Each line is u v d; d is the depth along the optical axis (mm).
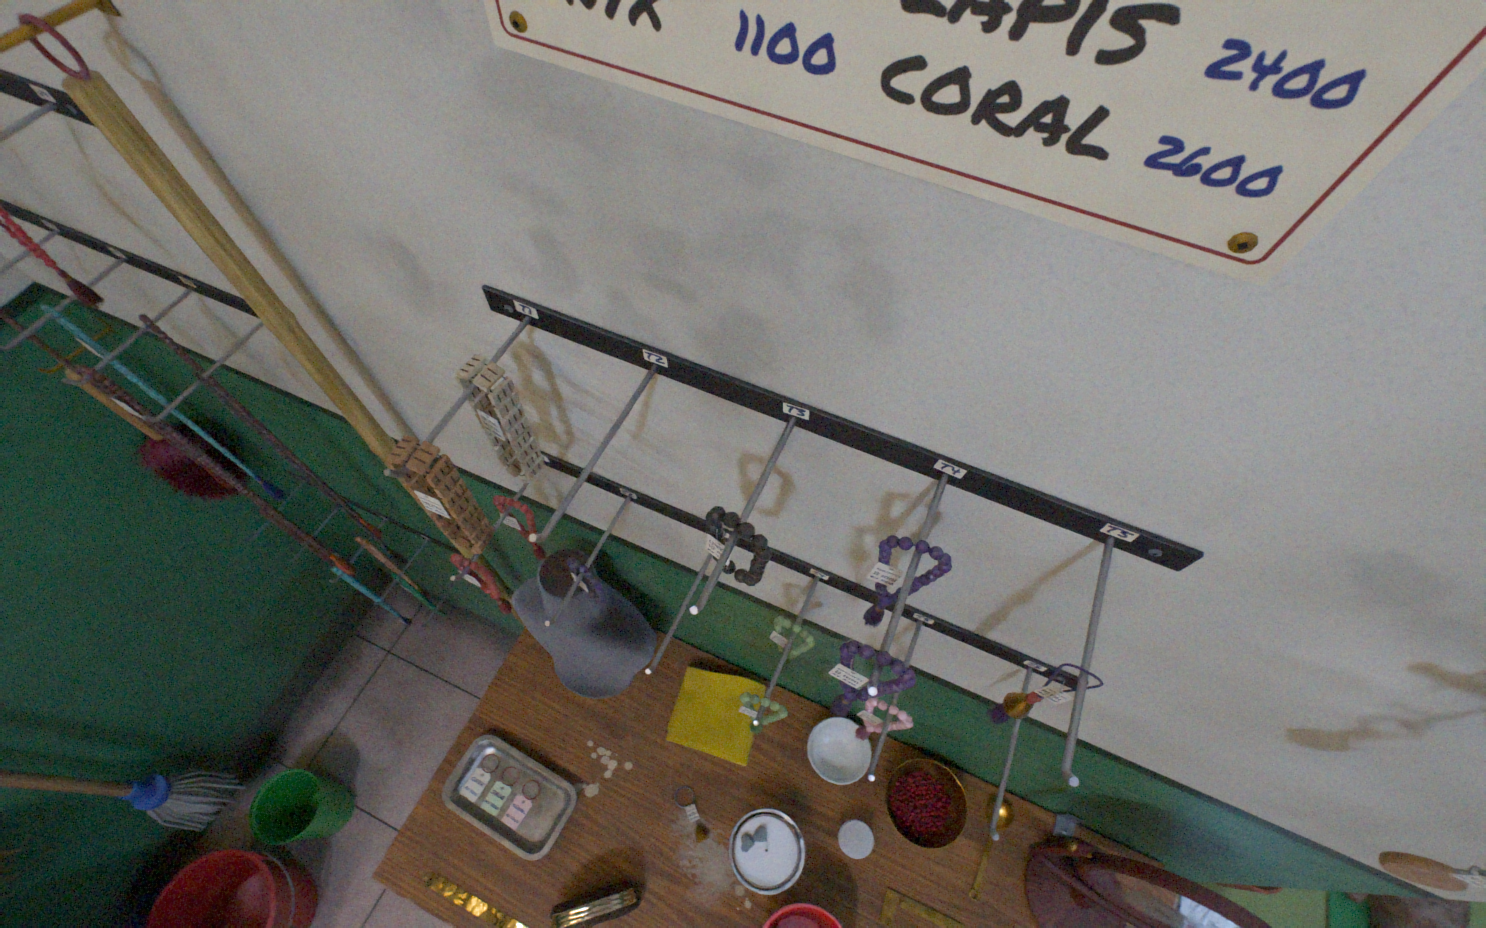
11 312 908
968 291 282
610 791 914
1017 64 204
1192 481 315
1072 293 262
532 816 898
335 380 604
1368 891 653
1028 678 547
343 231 460
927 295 293
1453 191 186
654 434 509
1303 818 577
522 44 274
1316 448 272
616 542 765
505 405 427
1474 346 216
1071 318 271
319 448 1009
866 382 357
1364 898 967
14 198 685
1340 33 169
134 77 416
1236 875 794
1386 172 189
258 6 322
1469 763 406
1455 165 182
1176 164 208
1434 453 252
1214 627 404
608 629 813
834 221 282
